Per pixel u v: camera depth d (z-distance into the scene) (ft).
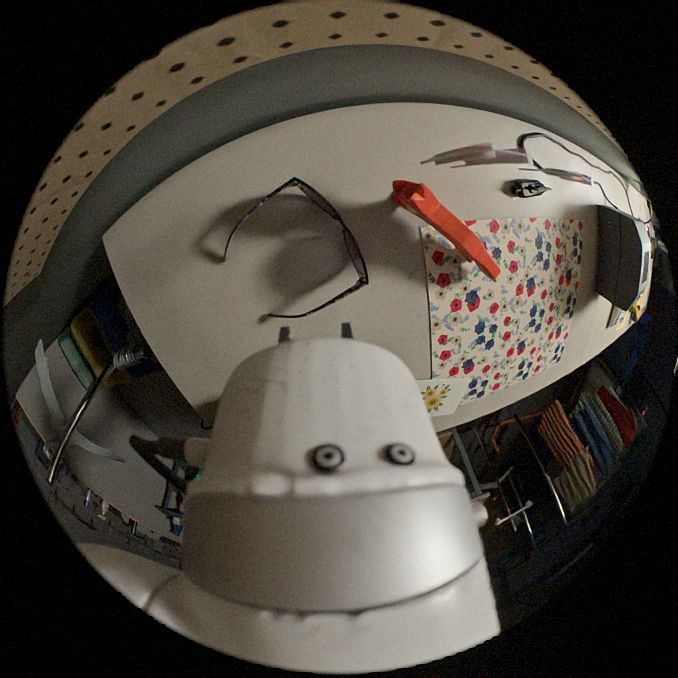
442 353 1.212
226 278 0.935
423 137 0.660
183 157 0.601
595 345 1.367
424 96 0.542
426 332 1.140
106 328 2.802
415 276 0.985
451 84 0.390
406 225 0.867
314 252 0.911
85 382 3.489
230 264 0.905
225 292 0.968
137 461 5.030
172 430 6.197
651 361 4.437
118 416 4.946
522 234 0.864
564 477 2.952
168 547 9.708
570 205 0.731
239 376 0.234
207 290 0.954
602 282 0.904
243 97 0.368
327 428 0.168
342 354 0.235
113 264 0.799
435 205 0.668
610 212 0.550
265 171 0.719
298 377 0.209
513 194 0.762
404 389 0.226
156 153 0.431
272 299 1.004
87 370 3.647
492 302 1.063
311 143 0.674
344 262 0.940
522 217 0.820
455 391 1.375
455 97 0.505
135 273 0.854
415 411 0.209
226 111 0.413
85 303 2.753
